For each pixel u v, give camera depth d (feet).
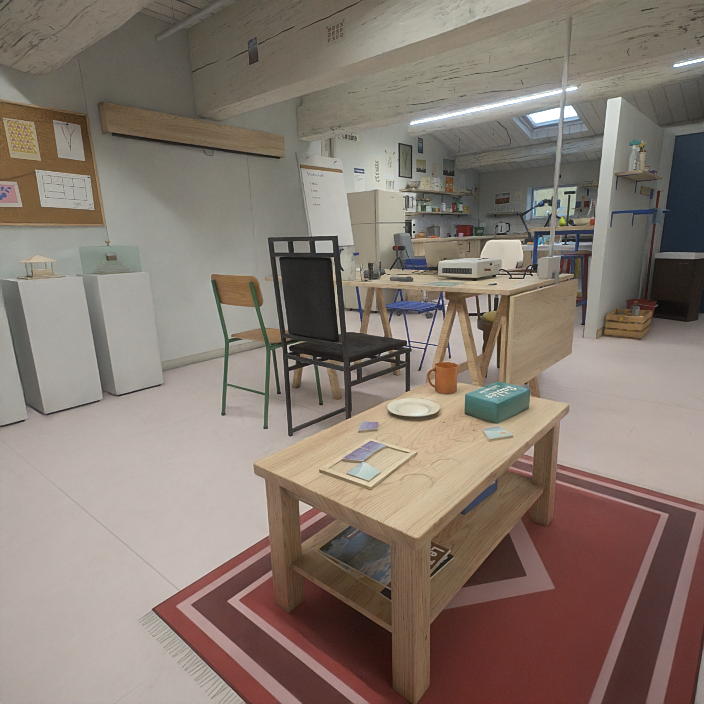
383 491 3.440
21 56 8.491
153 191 11.236
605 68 8.988
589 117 20.388
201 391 10.309
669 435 7.516
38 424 8.717
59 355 9.133
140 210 11.067
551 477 5.135
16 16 7.363
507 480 5.345
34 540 5.332
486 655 3.700
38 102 9.353
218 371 11.830
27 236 9.490
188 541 5.205
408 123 22.496
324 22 8.788
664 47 8.374
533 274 8.605
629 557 4.752
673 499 5.737
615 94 17.184
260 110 13.180
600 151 23.566
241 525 5.459
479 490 3.525
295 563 4.088
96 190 10.265
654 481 6.177
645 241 16.326
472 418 4.741
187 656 3.776
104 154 10.342
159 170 11.279
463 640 3.836
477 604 4.195
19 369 9.567
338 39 8.654
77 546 5.196
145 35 10.672
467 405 4.803
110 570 4.799
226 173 12.634
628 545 4.929
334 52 8.781
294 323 7.124
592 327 14.150
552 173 26.035
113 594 4.476
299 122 14.140
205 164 12.145
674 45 8.285
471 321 17.509
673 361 11.587
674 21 8.227
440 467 3.769
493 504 4.884
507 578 4.497
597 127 21.178
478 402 4.694
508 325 6.969
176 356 12.246
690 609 4.112
